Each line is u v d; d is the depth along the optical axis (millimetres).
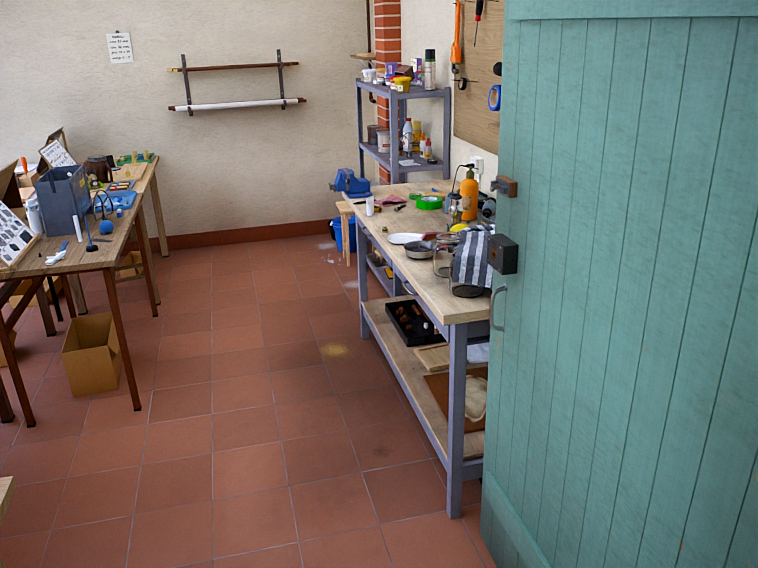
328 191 5209
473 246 1964
